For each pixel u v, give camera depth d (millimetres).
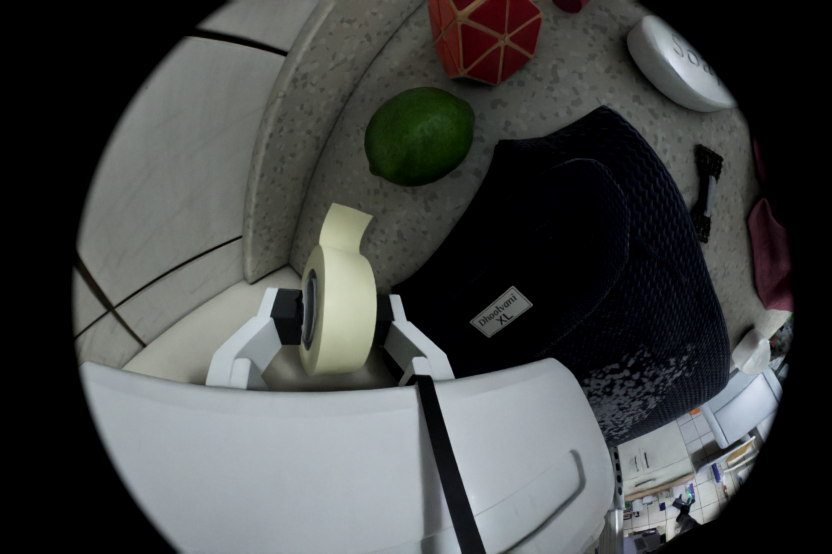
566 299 92
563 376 75
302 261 207
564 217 76
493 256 103
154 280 65
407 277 174
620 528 405
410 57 80
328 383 180
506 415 54
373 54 78
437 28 52
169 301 85
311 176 147
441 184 127
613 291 81
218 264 127
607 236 68
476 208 124
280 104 68
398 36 70
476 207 124
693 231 50
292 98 71
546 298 100
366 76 93
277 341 64
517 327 114
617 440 134
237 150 78
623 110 60
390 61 84
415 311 134
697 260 54
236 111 56
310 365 68
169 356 82
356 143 125
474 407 53
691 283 61
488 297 115
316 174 147
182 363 90
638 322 81
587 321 96
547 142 80
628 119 62
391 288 186
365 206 151
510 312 106
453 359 141
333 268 64
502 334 120
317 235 181
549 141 79
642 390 98
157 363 71
